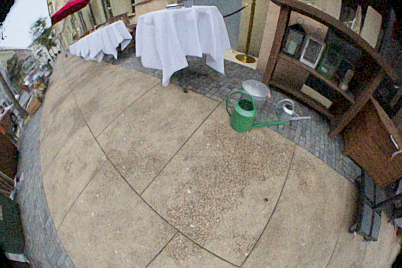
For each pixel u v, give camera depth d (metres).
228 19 1.453
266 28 0.989
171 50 0.776
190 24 0.636
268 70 0.915
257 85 0.883
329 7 0.255
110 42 1.386
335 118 0.845
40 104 1.519
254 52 1.646
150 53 0.804
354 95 0.561
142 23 0.664
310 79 1.237
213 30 0.710
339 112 0.790
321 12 0.302
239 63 1.549
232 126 0.933
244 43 1.625
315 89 1.270
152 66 0.913
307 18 0.622
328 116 0.909
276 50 0.746
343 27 0.258
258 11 1.110
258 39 1.447
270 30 0.981
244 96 0.939
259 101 0.897
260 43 1.477
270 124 0.777
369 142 0.463
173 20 0.585
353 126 0.686
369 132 0.437
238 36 1.586
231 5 1.239
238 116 0.819
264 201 0.654
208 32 0.751
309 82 1.275
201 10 0.583
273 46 0.738
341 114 0.747
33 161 0.735
